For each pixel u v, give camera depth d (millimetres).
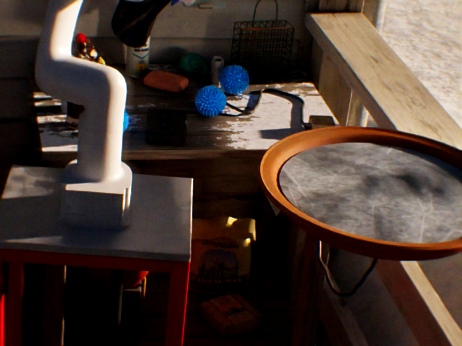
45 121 2447
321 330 3141
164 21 2756
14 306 2443
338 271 3148
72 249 2072
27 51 2723
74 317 2803
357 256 3100
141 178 2321
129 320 2753
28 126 2814
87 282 2939
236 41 2825
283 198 1792
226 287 2931
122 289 2609
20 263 2396
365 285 3008
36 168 2318
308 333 2683
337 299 2810
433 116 2305
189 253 2085
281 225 3080
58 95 2096
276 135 2489
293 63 2874
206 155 2402
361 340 2667
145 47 2670
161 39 2783
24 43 2716
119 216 2123
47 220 2142
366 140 2028
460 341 2134
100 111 2068
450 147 2006
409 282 2311
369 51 2592
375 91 2391
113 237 2110
